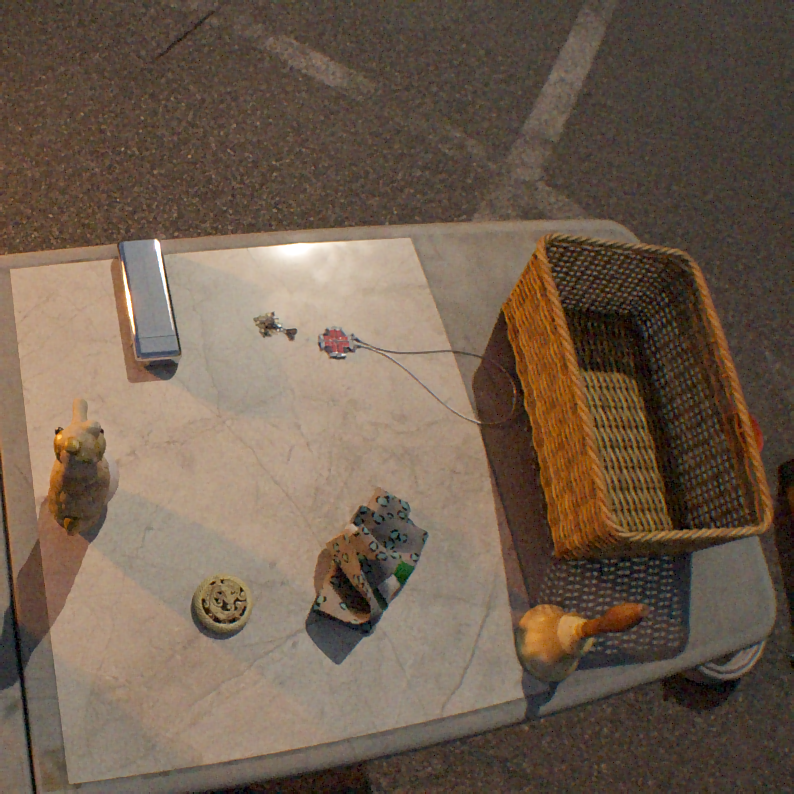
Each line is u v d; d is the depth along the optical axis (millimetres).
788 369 1741
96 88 2028
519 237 946
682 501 794
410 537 766
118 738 705
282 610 754
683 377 806
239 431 829
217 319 883
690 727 1377
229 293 897
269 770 695
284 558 775
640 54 2238
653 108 2122
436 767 1369
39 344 866
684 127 2099
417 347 874
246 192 1892
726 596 755
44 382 848
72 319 880
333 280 908
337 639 743
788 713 1374
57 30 2124
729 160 2056
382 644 741
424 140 1989
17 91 2020
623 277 928
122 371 855
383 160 1952
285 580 766
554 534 771
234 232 1842
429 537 785
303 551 778
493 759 1371
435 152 1973
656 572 769
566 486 744
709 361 764
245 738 706
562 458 752
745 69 2280
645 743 1369
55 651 737
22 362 857
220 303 891
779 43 2385
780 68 2312
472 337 882
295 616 752
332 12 2197
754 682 1408
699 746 1359
